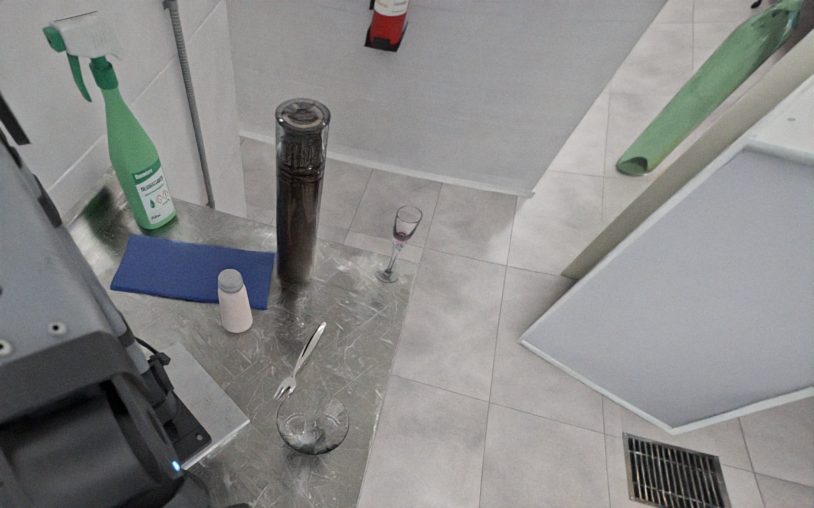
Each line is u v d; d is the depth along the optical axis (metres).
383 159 2.277
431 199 2.190
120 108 0.587
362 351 0.621
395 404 1.558
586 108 1.868
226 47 1.078
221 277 0.542
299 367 0.588
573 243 2.031
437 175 2.256
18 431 0.153
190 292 0.663
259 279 0.683
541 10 1.680
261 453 0.531
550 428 1.527
